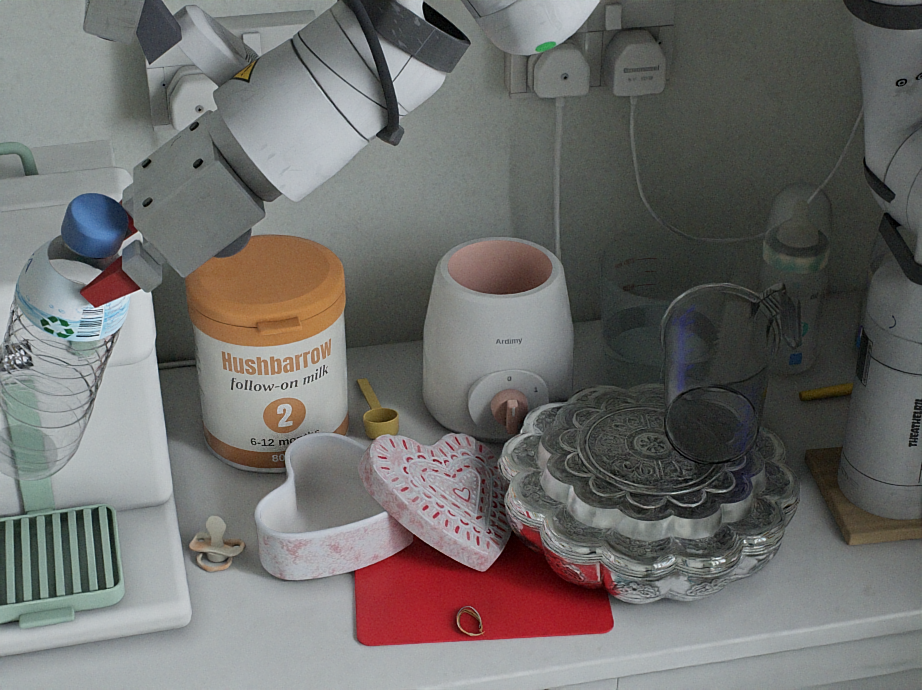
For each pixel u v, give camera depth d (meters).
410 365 1.507
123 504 1.277
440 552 1.285
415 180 1.469
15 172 1.238
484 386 1.362
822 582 1.260
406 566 1.271
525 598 1.241
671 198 1.538
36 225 1.101
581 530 1.207
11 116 1.354
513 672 1.179
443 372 1.382
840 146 1.544
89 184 1.150
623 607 1.236
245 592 1.249
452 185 1.480
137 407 1.229
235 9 1.343
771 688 1.264
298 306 1.290
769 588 1.254
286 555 1.235
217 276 1.323
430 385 1.408
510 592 1.246
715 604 1.239
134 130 1.385
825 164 1.552
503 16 0.833
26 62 1.331
